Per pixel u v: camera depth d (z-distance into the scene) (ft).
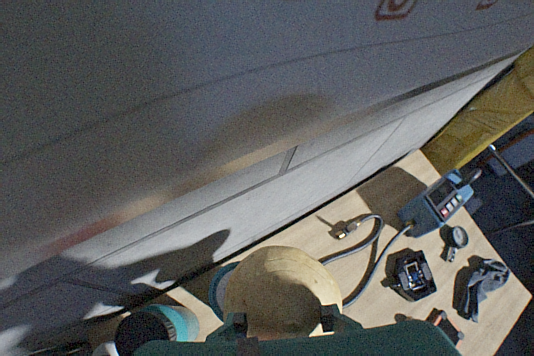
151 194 0.441
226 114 0.371
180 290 1.442
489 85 1.867
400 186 2.002
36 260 0.395
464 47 0.636
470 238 1.881
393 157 1.982
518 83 1.640
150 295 1.454
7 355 0.963
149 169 0.379
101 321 1.402
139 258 0.818
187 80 0.279
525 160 5.281
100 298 0.971
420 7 0.367
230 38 0.259
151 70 0.241
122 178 0.359
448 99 1.357
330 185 1.481
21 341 0.897
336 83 0.456
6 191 0.245
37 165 0.246
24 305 0.623
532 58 1.531
